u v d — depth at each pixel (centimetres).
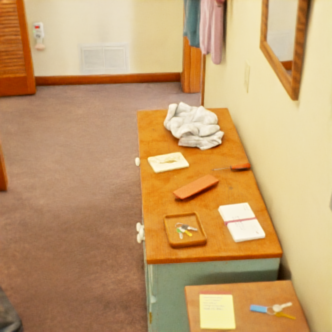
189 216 172.5
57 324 241.5
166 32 442.4
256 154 200.5
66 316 245.4
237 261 161.8
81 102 430.7
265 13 172.2
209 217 173.1
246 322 139.9
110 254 280.3
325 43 126.6
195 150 208.1
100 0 424.9
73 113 414.6
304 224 147.4
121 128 394.5
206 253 158.8
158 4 429.9
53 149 369.4
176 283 164.7
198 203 179.5
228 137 216.6
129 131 390.7
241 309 143.6
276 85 169.8
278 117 168.9
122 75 458.1
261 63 187.6
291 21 146.2
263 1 172.1
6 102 430.7
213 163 200.3
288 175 160.6
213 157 203.8
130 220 304.1
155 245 161.8
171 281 164.1
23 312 247.4
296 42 139.9
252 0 197.2
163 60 454.8
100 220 304.1
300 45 140.1
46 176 341.5
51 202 318.3
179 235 164.9
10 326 184.0
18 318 186.9
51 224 301.1
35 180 337.7
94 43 442.4
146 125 225.1
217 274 164.0
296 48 140.7
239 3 219.7
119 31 439.1
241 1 215.8
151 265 170.3
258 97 193.9
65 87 454.7
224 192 184.7
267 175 185.5
